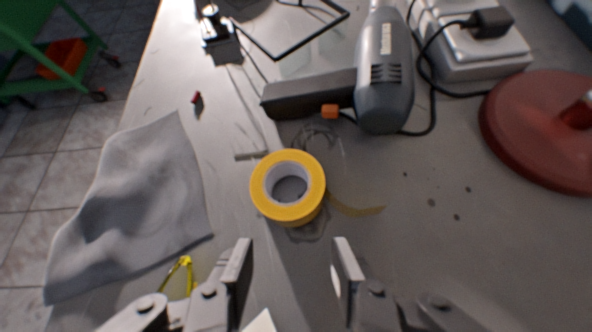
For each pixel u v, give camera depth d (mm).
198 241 260
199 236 263
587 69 301
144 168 300
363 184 268
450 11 324
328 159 287
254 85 356
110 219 275
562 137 244
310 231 252
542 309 201
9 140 1599
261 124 322
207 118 338
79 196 1337
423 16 349
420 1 357
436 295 76
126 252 261
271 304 226
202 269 247
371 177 271
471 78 307
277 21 418
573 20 327
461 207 245
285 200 270
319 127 309
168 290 242
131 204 280
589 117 231
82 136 1538
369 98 246
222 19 430
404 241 237
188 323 67
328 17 407
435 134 285
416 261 228
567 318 197
